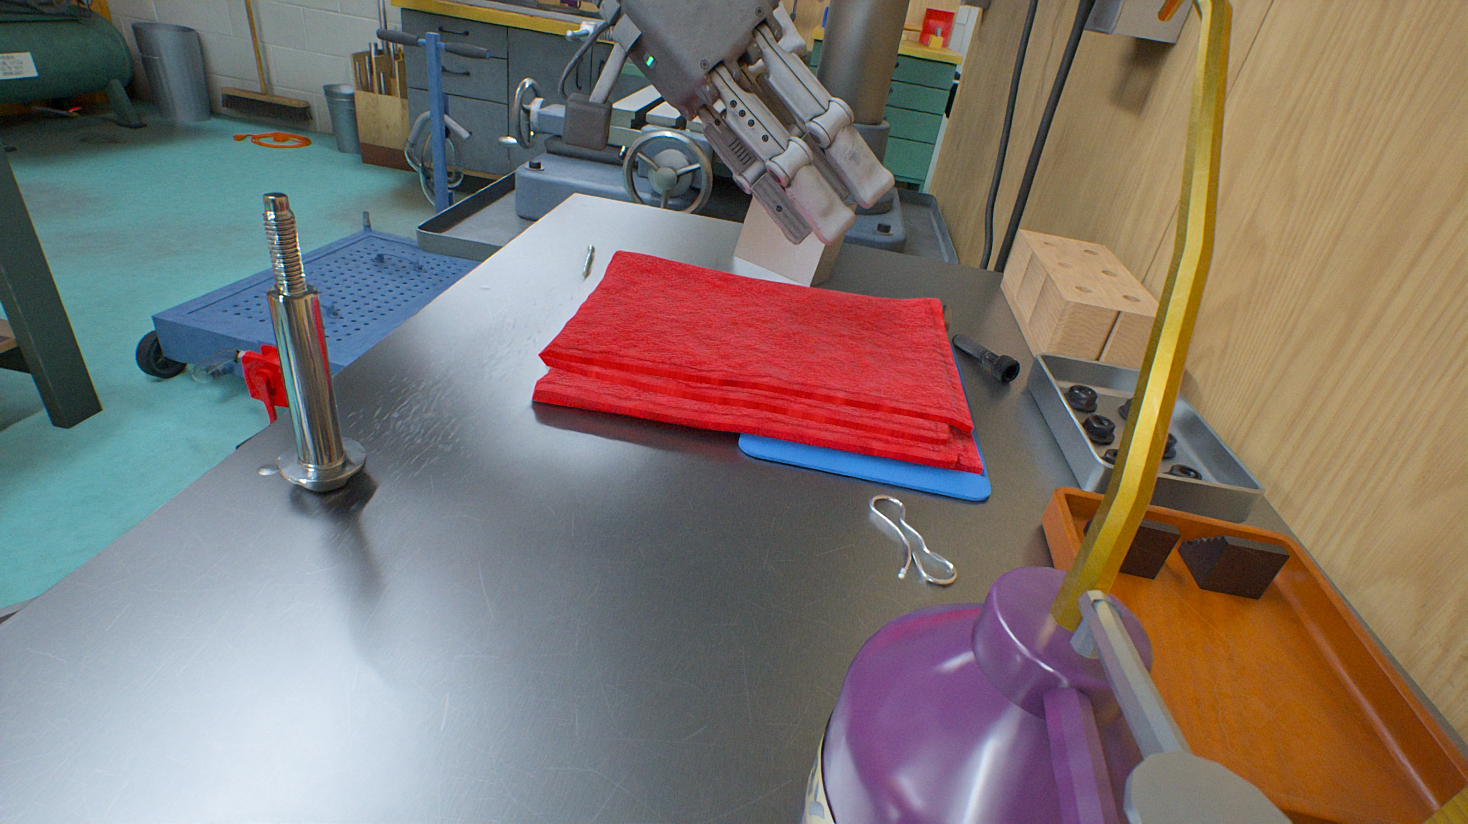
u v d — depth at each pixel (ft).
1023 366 1.632
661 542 0.979
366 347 5.939
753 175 1.488
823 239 1.355
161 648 0.736
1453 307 1.021
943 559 1.021
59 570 4.407
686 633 0.854
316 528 0.907
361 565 0.867
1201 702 0.854
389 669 0.754
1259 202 1.505
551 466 1.082
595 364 1.266
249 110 12.873
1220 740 0.811
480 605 0.844
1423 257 1.086
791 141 1.278
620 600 0.882
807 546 1.015
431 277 7.296
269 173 11.028
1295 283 1.348
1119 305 1.568
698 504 1.058
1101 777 0.405
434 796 0.652
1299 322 1.317
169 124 12.387
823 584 0.956
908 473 1.188
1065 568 0.997
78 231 8.378
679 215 2.197
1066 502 1.080
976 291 2.010
